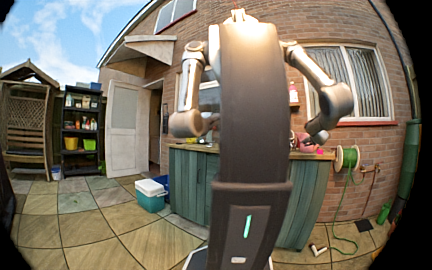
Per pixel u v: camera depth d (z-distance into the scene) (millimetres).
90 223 855
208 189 1143
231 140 352
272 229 285
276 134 322
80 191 1411
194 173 1246
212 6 1908
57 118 1910
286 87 320
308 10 966
